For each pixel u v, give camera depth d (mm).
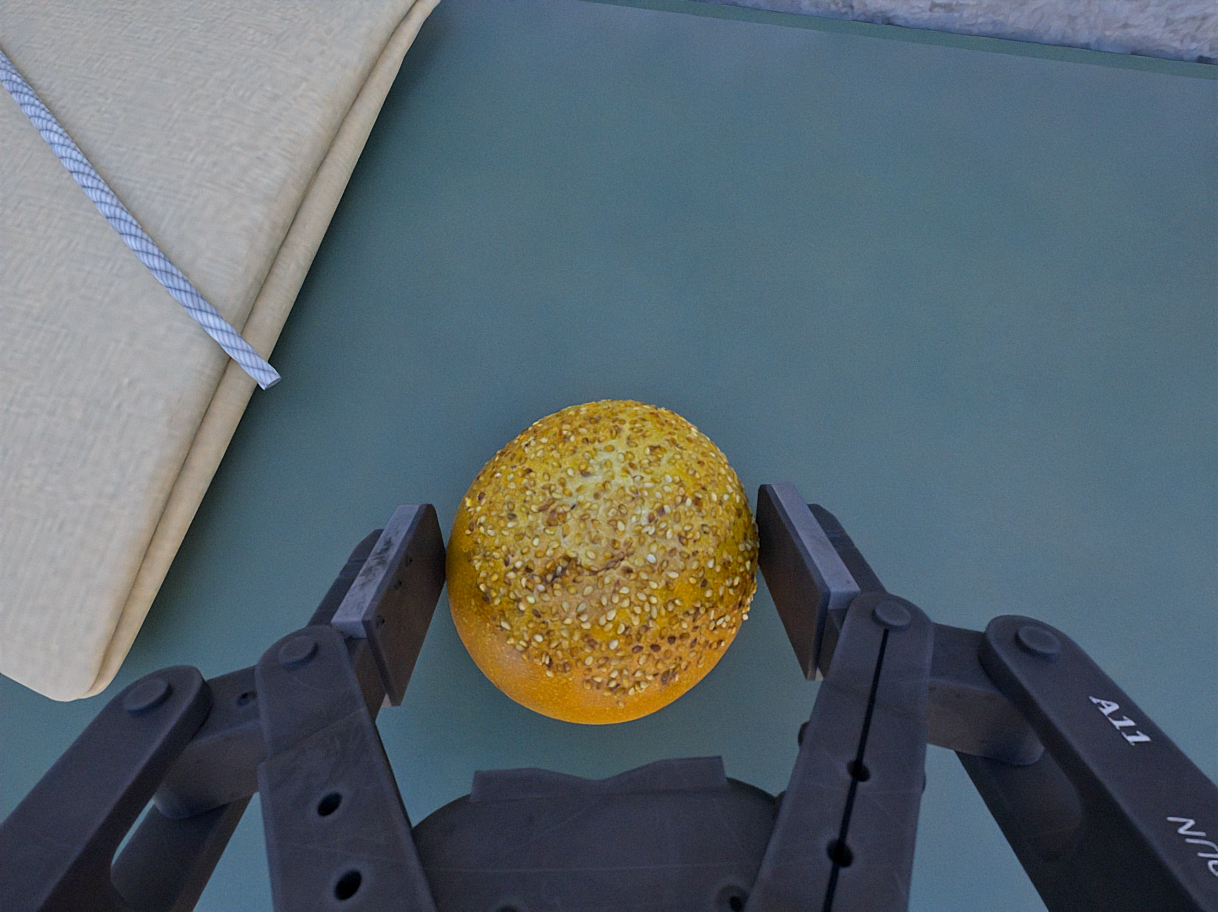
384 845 53
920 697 70
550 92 195
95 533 122
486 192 181
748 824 58
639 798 61
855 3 203
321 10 168
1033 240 165
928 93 186
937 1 196
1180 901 51
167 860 74
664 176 180
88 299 132
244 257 142
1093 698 69
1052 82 186
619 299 165
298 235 160
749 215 173
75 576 120
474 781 65
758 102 189
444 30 208
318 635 84
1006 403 149
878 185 175
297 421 157
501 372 159
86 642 119
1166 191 169
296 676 77
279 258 156
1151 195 169
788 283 164
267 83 153
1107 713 67
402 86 199
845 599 90
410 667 103
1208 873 52
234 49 157
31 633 118
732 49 198
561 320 164
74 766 67
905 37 196
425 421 155
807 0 206
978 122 181
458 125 191
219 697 81
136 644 138
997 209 170
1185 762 61
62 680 118
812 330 159
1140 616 130
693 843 57
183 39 158
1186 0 179
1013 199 171
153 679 76
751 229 171
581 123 189
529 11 209
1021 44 192
